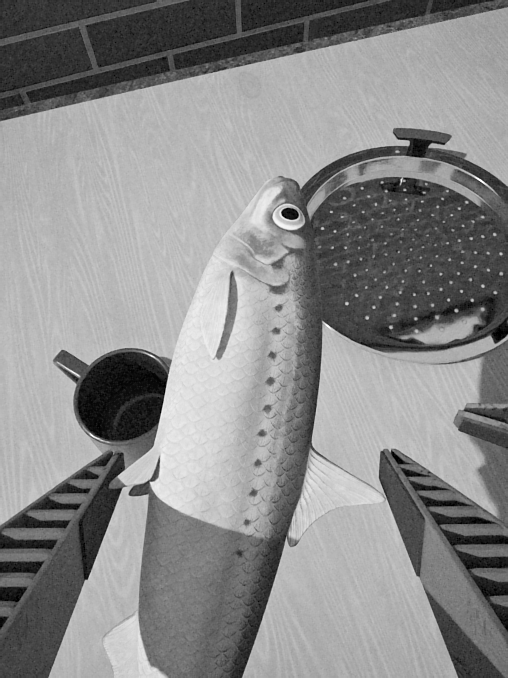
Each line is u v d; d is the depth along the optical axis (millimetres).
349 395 513
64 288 572
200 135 667
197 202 620
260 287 178
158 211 615
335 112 680
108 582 444
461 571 112
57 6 693
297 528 163
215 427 160
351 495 166
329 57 727
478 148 649
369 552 451
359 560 448
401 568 445
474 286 560
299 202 200
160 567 152
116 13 727
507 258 576
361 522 462
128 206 619
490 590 112
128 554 454
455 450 488
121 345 541
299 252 187
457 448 488
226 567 152
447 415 502
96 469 163
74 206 621
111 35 751
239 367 167
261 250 184
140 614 152
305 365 175
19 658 99
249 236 188
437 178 628
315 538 457
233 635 148
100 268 582
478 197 614
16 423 506
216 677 145
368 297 557
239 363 167
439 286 560
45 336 547
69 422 506
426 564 134
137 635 153
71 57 758
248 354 169
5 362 535
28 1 676
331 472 169
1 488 480
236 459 159
